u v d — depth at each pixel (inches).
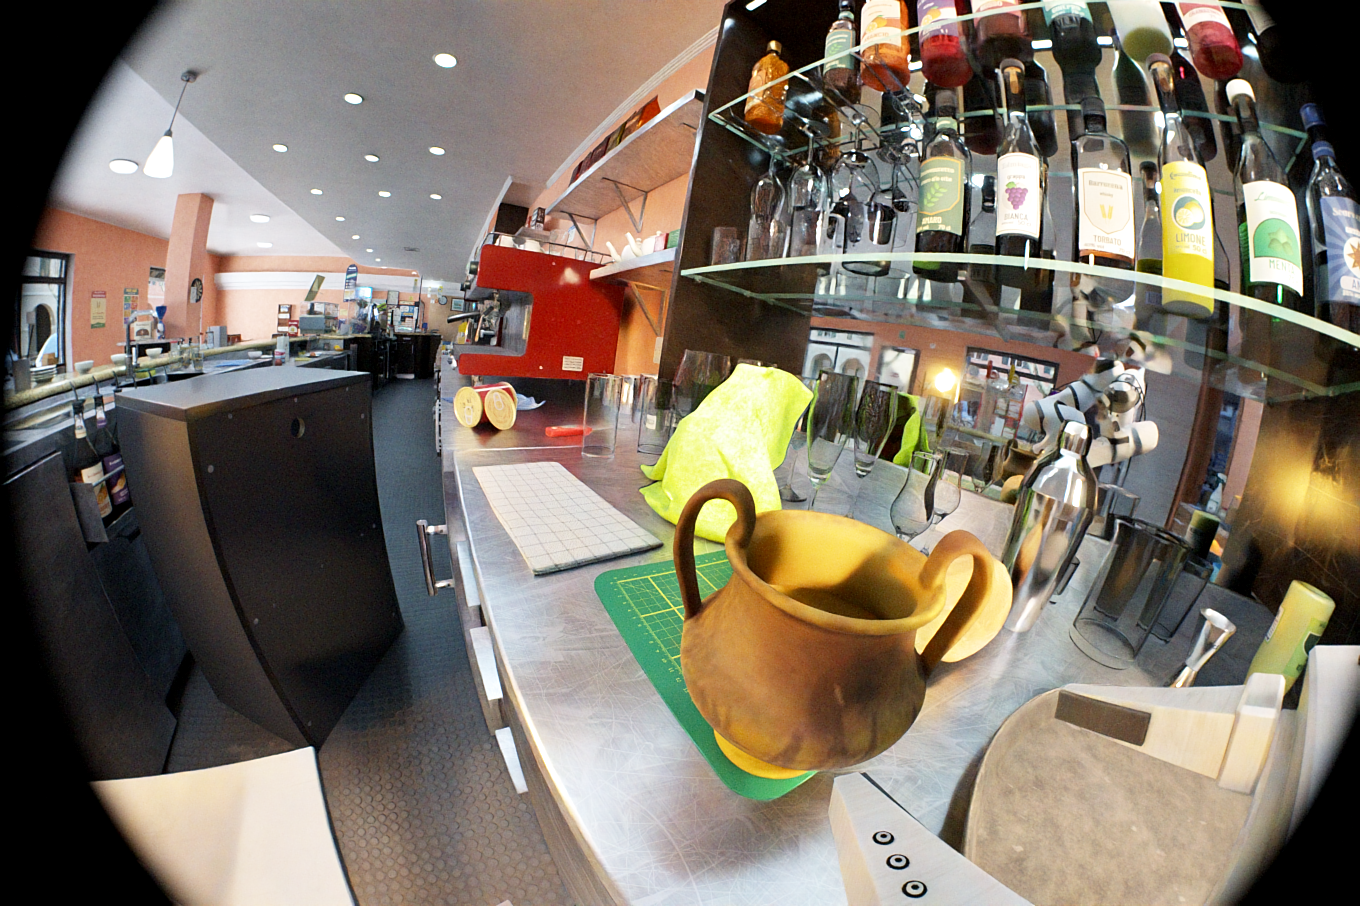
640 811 5.21
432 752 27.38
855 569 7.73
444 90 45.22
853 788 2.14
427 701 33.43
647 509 19.44
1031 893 2.51
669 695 8.24
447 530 24.87
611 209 58.79
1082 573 14.40
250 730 16.82
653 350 48.89
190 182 51.19
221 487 15.14
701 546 16.50
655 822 5.03
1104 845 2.69
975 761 6.22
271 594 19.72
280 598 20.79
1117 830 2.85
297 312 240.46
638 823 4.95
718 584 13.56
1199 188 5.34
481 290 44.93
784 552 7.96
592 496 19.54
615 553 14.37
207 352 39.87
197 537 13.29
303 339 99.16
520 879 17.90
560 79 47.62
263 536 19.58
